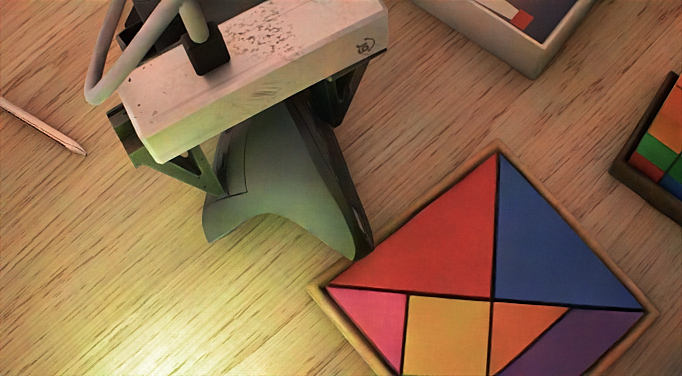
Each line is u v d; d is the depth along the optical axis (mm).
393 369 398
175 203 441
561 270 410
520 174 432
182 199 442
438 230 420
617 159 431
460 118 459
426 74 471
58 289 422
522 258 413
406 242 417
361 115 460
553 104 462
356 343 401
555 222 420
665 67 473
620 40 480
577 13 456
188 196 442
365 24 262
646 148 412
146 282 423
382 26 268
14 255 430
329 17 262
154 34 228
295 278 423
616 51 477
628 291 405
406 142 453
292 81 271
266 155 394
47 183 447
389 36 482
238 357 407
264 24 262
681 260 423
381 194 441
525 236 418
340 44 265
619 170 433
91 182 447
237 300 419
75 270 426
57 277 425
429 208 425
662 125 387
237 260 428
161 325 414
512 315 401
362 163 449
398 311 403
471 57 475
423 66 473
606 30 483
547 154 449
